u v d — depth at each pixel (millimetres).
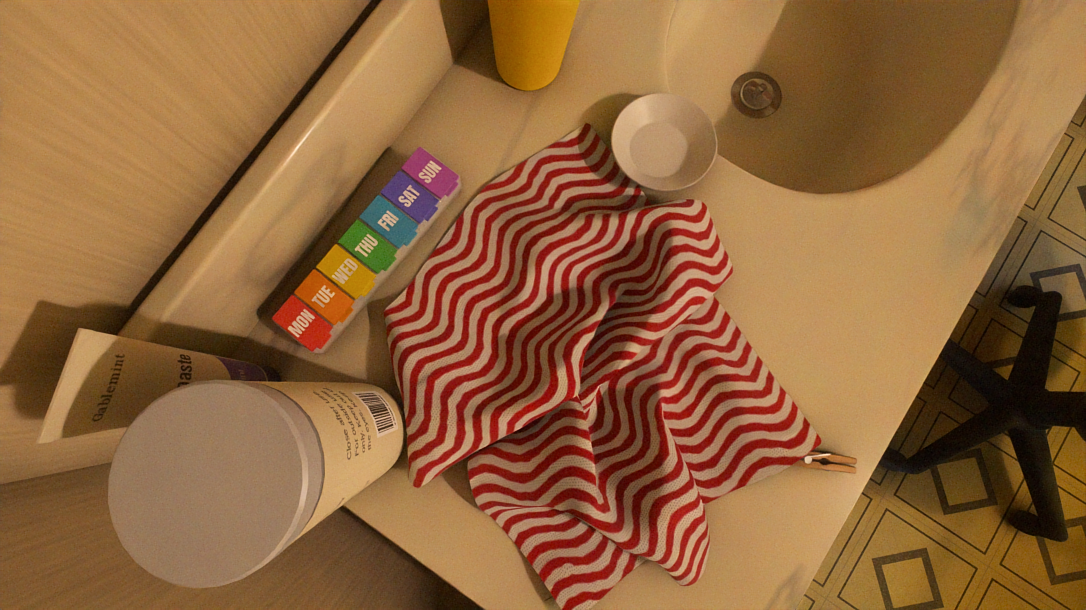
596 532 338
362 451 235
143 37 201
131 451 168
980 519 1117
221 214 279
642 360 352
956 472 1132
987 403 1153
